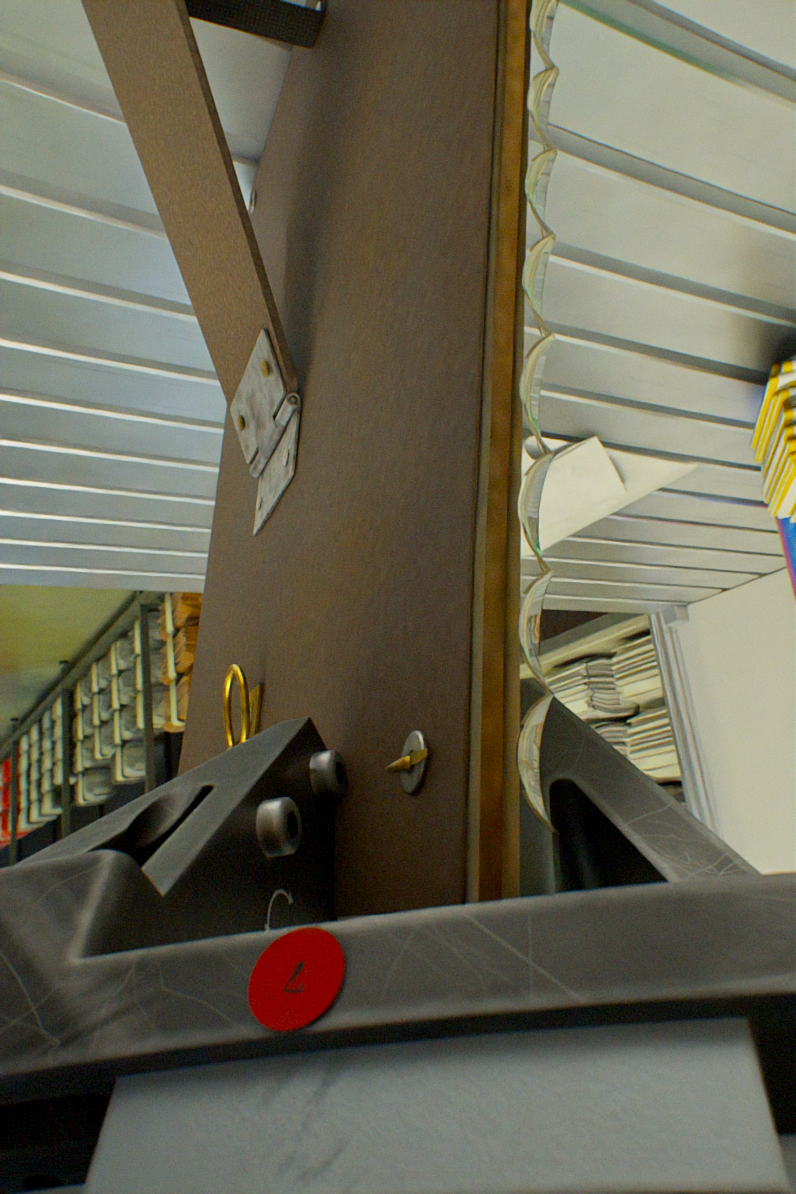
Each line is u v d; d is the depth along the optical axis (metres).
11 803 5.033
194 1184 0.059
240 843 0.096
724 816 0.955
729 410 0.556
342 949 0.064
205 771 0.110
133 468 0.528
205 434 0.500
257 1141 0.059
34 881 0.077
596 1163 0.053
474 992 0.059
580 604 0.943
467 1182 0.054
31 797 4.714
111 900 0.074
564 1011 0.057
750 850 0.930
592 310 0.435
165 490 0.561
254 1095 0.061
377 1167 0.056
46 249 0.353
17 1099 0.067
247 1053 0.062
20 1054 0.066
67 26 0.272
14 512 0.569
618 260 0.417
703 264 0.414
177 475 0.543
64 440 0.489
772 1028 0.056
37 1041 0.066
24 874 0.078
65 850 0.097
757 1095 0.053
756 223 0.395
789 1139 0.056
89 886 0.074
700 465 0.632
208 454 0.523
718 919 0.058
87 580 0.693
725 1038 0.055
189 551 0.669
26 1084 0.066
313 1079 0.061
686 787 0.970
